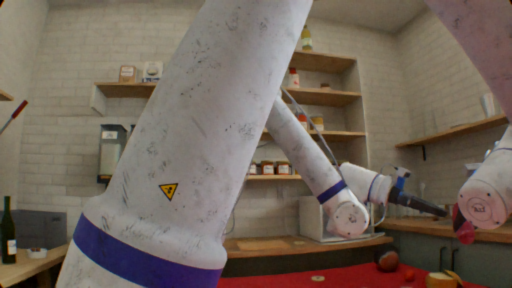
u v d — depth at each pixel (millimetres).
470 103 1608
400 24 2228
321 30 2195
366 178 879
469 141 1622
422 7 1954
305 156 811
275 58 289
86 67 1763
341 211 750
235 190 273
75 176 1635
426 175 2025
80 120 1699
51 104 1670
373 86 2203
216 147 246
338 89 2125
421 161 2087
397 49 2339
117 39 1841
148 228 211
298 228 1874
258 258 1775
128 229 203
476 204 400
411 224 1435
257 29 273
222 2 280
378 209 2023
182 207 228
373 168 2071
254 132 280
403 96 2256
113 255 196
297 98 1900
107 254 196
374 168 2073
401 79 2285
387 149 2127
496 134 1410
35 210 1483
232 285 1132
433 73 1940
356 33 2268
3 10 1186
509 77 256
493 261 890
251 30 271
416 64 2125
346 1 1976
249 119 269
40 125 1632
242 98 261
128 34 1864
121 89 1632
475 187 393
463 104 1669
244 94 263
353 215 739
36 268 941
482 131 1516
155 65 1727
